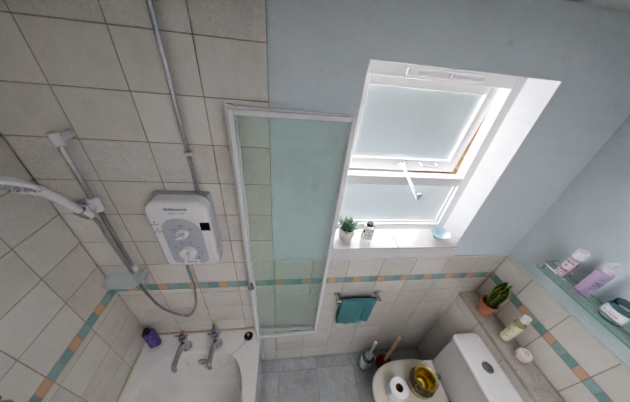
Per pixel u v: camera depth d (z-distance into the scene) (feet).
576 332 3.374
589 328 3.250
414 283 4.629
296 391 5.544
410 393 4.496
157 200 2.529
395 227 4.228
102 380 3.467
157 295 3.921
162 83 2.101
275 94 2.286
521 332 4.148
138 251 3.284
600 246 3.145
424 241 4.028
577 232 3.392
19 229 2.357
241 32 1.946
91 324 3.257
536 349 3.902
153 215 2.595
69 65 1.948
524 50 2.307
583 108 2.765
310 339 5.609
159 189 2.735
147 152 2.458
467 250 4.208
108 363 3.583
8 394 2.276
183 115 2.282
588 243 3.269
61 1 1.718
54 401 2.736
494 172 3.335
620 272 2.957
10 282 2.283
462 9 2.048
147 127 2.311
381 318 5.374
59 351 2.792
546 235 3.791
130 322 4.093
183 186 2.747
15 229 2.322
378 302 4.914
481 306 4.564
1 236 2.207
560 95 2.633
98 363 3.389
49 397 2.678
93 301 3.289
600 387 3.116
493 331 4.331
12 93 2.018
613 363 2.994
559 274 3.378
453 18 2.080
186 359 4.509
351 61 2.190
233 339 4.706
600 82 2.595
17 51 1.857
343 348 6.162
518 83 2.909
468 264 4.441
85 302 3.154
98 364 3.389
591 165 3.245
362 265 4.075
